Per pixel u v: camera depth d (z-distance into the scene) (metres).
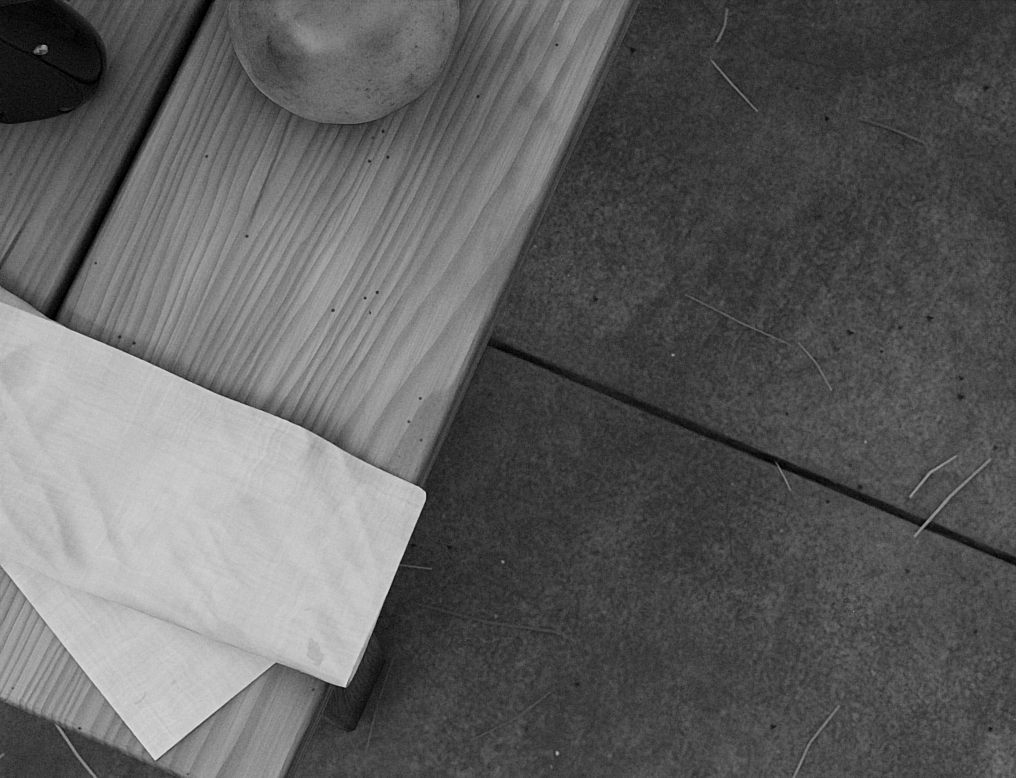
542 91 0.731
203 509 0.683
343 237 0.717
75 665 0.683
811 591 1.542
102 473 0.693
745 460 1.561
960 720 1.525
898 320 1.589
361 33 0.670
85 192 0.717
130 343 0.706
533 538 1.543
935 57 1.636
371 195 0.721
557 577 1.537
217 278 0.712
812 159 1.614
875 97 1.627
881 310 1.590
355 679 1.271
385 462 0.701
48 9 0.656
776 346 1.581
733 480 1.557
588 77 0.733
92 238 0.722
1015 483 1.565
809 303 1.589
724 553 1.545
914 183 1.613
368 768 1.502
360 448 0.701
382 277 0.715
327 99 0.683
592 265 1.589
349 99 0.682
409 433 0.703
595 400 1.567
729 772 1.511
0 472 0.690
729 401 1.570
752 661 1.529
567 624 1.530
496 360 1.571
